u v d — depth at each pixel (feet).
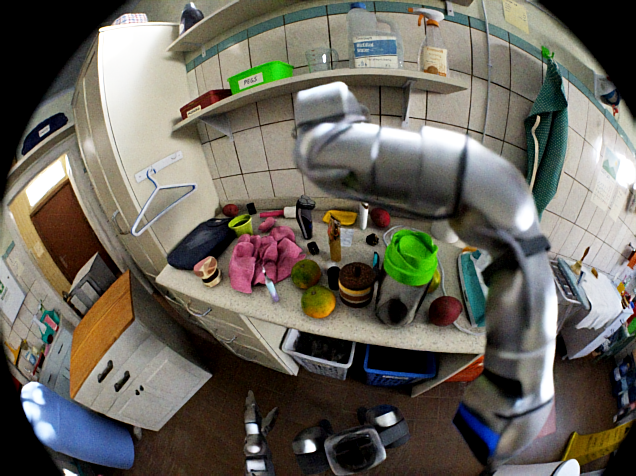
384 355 3.511
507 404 0.254
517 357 0.267
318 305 1.324
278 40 1.072
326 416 3.072
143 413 1.981
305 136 0.395
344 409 3.155
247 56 1.224
